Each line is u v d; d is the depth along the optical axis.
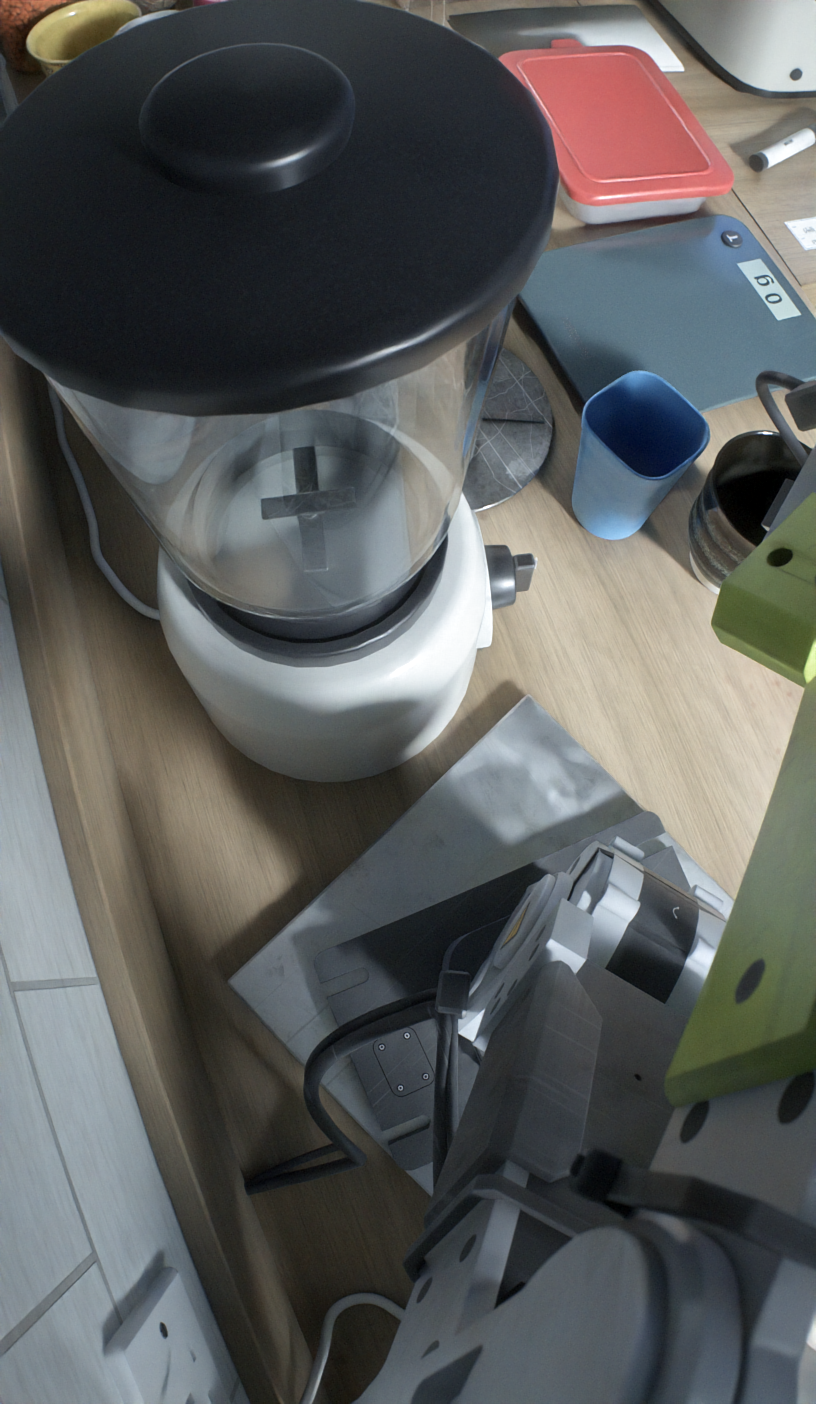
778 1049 0.086
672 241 0.592
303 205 0.168
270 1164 0.439
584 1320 0.075
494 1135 0.182
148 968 0.416
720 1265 0.072
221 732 0.481
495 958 0.327
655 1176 0.079
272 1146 0.442
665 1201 0.074
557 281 0.576
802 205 0.636
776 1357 0.062
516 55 0.612
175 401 0.163
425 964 0.451
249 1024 0.460
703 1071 0.101
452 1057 0.333
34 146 0.176
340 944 0.452
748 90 0.666
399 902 0.469
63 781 0.402
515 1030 0.231
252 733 0.409
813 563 0.225
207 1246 0.347
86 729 0.455
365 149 0.173
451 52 0.186
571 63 0.611
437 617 0.374
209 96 0.162
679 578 0.535
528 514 0.544
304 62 0.166
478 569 0.391
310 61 0.166
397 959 0.451
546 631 0.523
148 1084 0.366
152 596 0.525
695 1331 0.063
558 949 0.255
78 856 0.393
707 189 0.575
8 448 0.453
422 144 0.175
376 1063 0.436
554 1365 0.073
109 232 0.167
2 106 0.444
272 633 0.357
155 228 0.166
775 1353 0.062
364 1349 0.412
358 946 0.452
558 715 0.510
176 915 0.474
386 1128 0.427
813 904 0.098
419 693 0.391
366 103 0.178
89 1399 0.207
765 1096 0.090
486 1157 0.178
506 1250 0.154
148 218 0.167
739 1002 0.102
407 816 0.481
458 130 0.177
